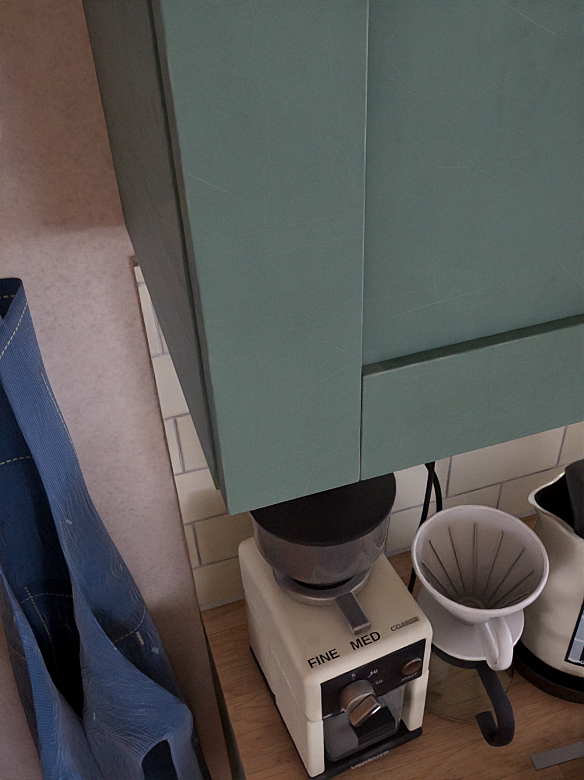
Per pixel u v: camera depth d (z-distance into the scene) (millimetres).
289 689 746
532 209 357
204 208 299
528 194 352
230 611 955
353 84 288
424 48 296
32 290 652
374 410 393
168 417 764
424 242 350
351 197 316
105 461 787
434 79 305
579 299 401
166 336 502
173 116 277
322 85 284
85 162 602
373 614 714
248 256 317
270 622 734
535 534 765
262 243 316
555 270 384
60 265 647
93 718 790
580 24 310
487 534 797
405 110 309
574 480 796
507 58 309
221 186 296
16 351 605
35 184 601
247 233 311
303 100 286
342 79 285
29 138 579
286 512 658
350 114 294
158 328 700
